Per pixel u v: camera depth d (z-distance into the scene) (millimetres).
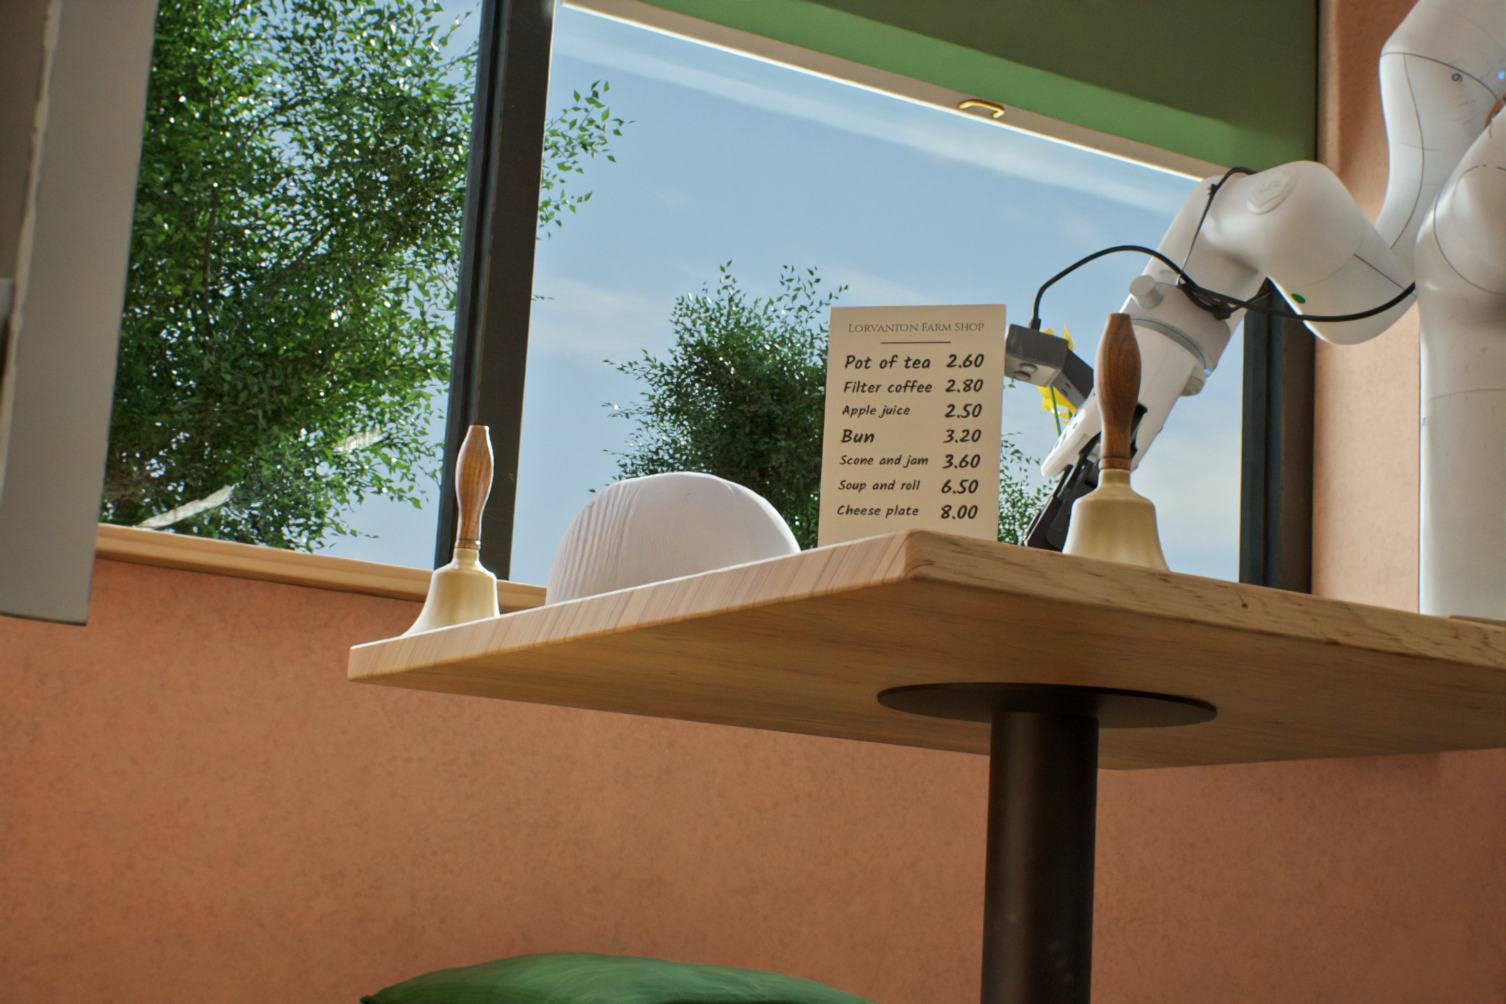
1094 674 1419
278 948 2147
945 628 1266
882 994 2466
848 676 1500
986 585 1136
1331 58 3220
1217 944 2702
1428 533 1510
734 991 1946
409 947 2211
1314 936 2778
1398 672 1334
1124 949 2634
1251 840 2749
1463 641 1294
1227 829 2733
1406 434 2998
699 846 2381
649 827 2355
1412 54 1626
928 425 1343
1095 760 1562
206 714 2143
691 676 1549
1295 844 2783
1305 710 1538
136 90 542
